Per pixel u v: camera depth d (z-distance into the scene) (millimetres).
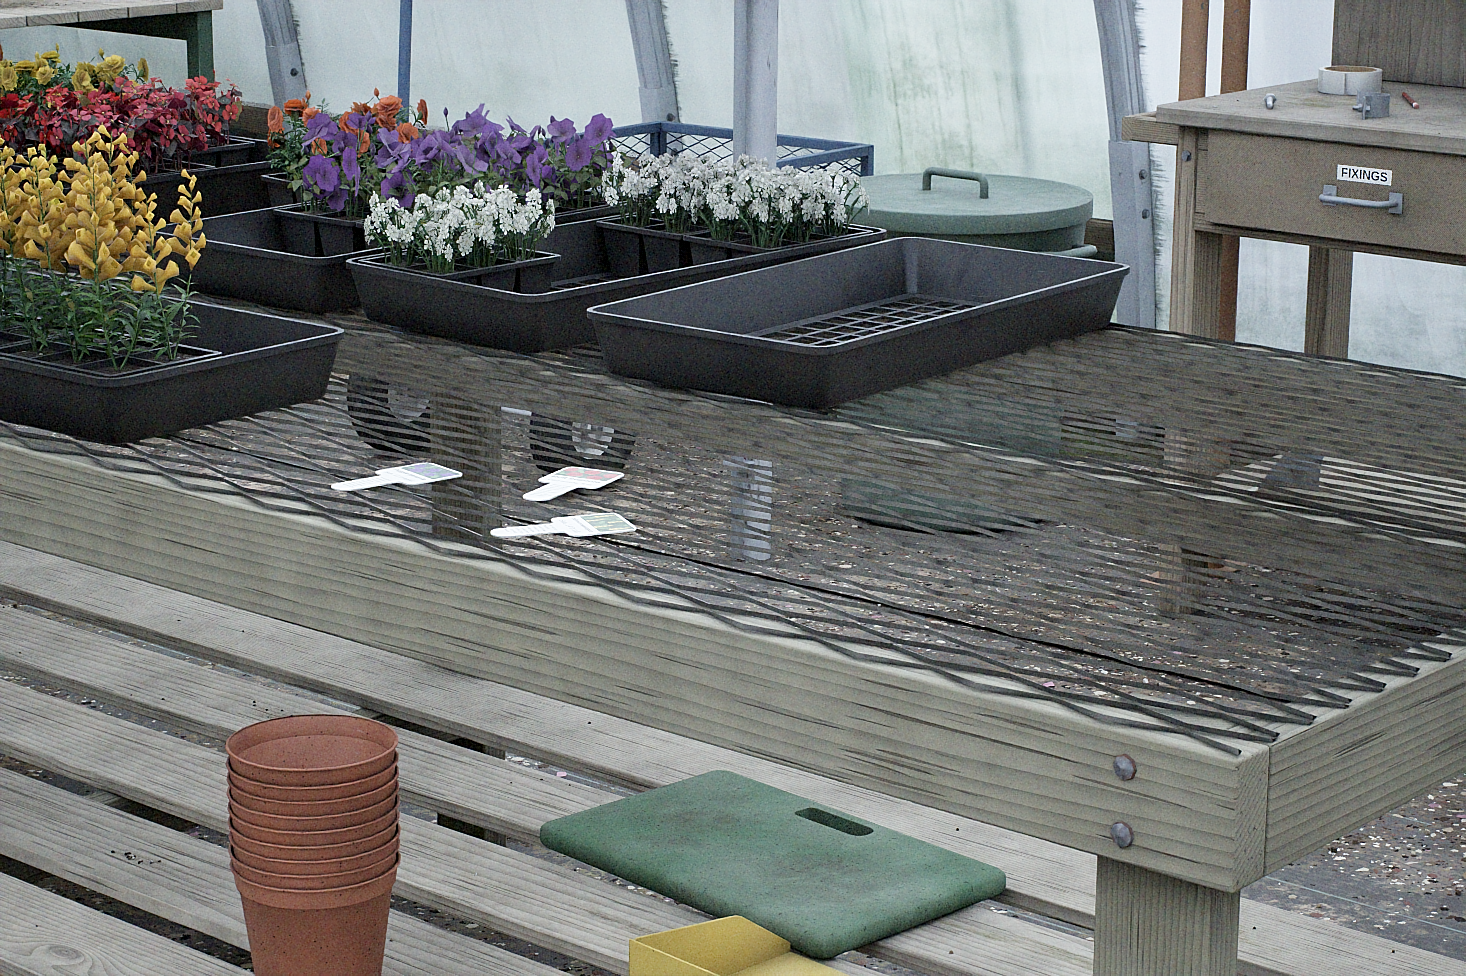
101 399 2634
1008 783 2022
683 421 2881
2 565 4328
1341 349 5231
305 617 2458
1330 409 2826
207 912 3098
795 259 3276
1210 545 2382
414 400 2856
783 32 6469
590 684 2260
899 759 2080
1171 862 1948
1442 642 2140
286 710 3717
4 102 3837
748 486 5251
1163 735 1946
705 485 5795
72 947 3009
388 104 3743
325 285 3209
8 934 3040
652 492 5742
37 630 4028
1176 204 4827
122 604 4146
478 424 2757
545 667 2288
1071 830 1995
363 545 2397
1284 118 4643
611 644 2239
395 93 7343
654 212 3388
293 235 3488
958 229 5272
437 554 2347
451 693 3785
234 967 2964
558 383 2979
